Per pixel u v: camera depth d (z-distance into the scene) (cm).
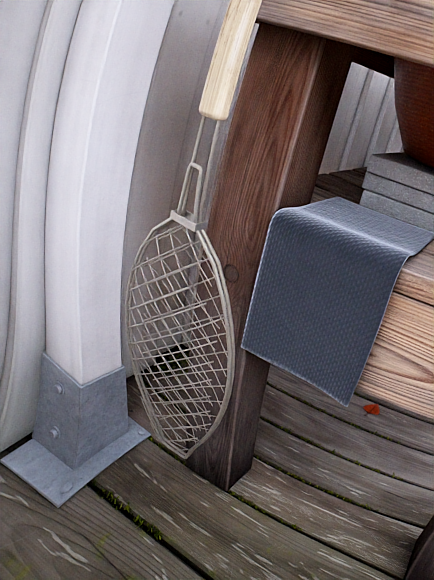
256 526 51.9
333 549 52.0
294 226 50.3
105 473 50.9
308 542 51.9
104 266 51.9
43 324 50.1
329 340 49.4
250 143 52.3
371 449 83.1
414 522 62.4
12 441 49.5
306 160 55.1
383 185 67.6
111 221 52.2
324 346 49.6
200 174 40.7
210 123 86.7
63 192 46.8
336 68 54.8
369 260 48.2
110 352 54.5
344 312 48.9
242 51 40.4
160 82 67.1
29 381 49.2
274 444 74.9
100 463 51.6
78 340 47.8
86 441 50.3
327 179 79.4
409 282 48.2
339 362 48.9
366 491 68.8
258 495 58.7
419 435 92.5
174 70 69.4
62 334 48.9
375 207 67.6
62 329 48.8
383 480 73.5
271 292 50.9
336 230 50.8
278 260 50.6
